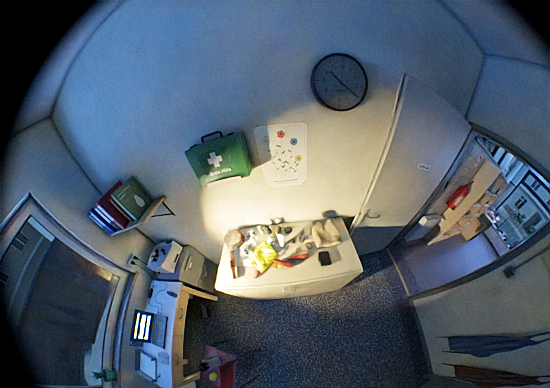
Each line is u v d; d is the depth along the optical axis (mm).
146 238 907
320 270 880
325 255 947
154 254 855
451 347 475
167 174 541
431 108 304
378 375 807
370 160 744
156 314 626
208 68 203
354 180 880
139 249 789
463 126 316
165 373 325
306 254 921
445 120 333
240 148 500
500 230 1400
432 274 1537
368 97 409
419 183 780
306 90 390
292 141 605
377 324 1227
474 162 631
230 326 1239
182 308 807
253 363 974
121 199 336
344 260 922
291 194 921
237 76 280
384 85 339
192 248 1248
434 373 535
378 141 626
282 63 270
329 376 887
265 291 934
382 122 521
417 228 1565
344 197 1016
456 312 604
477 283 455
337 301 1470
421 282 1488
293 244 1023
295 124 529
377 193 822
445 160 582
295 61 268
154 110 228
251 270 881
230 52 176
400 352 935
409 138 476
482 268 434
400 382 670
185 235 1066
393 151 550
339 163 754
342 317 1336
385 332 1144
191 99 288
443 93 253
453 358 419
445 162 598
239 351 1050
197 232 1069
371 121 522
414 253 1833
